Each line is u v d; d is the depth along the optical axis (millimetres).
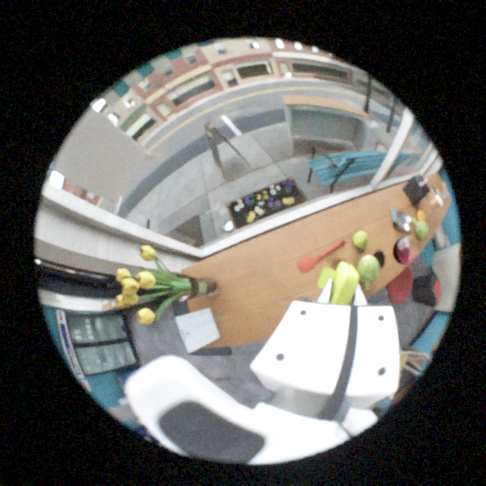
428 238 239
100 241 295
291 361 54
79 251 188
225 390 1175
